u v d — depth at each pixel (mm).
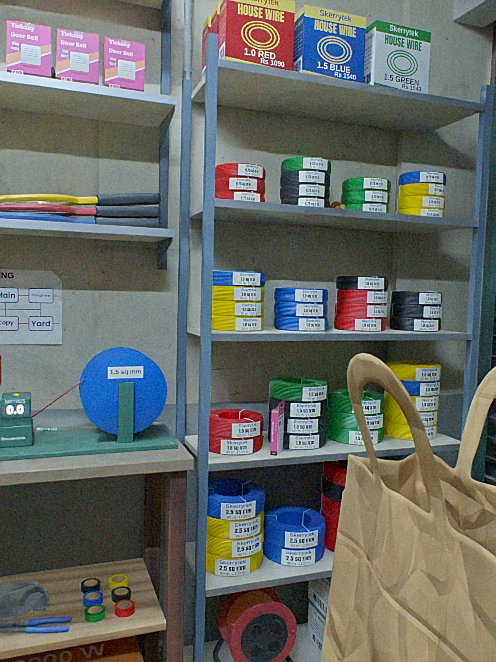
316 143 1881
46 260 1625
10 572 1660
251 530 1631
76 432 1568
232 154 1786
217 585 1574
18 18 1552
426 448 318
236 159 1792
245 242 1824
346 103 1707
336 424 1777
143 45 1464
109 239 1665
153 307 1740
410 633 343
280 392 1685
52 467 1302
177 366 1763
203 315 1486
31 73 1377
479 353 2131
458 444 1802
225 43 1473
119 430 1467
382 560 380
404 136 1958
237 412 1735
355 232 1956
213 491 1689
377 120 1867
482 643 289
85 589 1567
